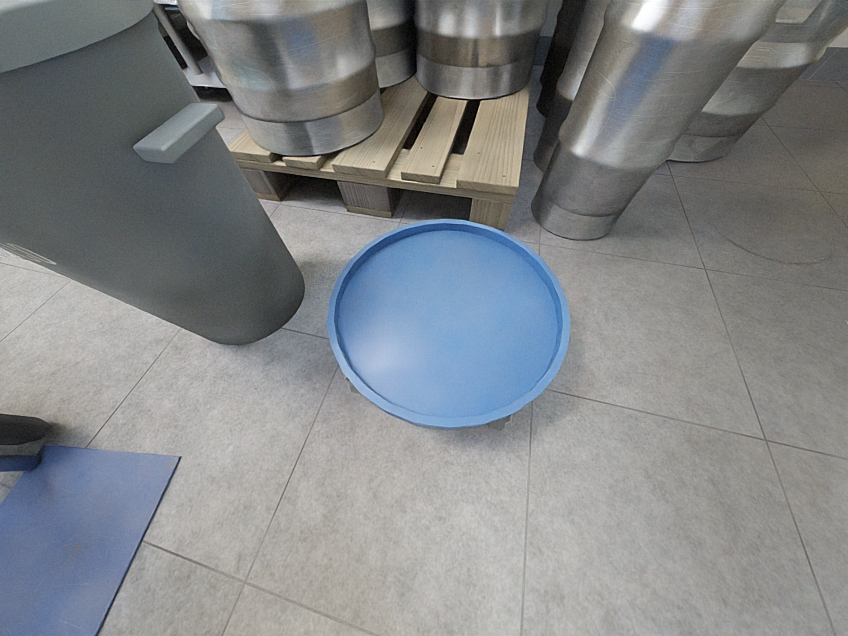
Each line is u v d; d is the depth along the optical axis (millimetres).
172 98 280
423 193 795
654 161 502
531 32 686
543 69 1127
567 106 680
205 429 475
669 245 661
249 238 415
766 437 441
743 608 343
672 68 386
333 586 366
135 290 353
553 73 914
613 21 403
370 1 679
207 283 392
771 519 388
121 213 276
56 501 420
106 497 421
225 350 553
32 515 411
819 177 777
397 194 746
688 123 459
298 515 407
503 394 387
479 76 729
